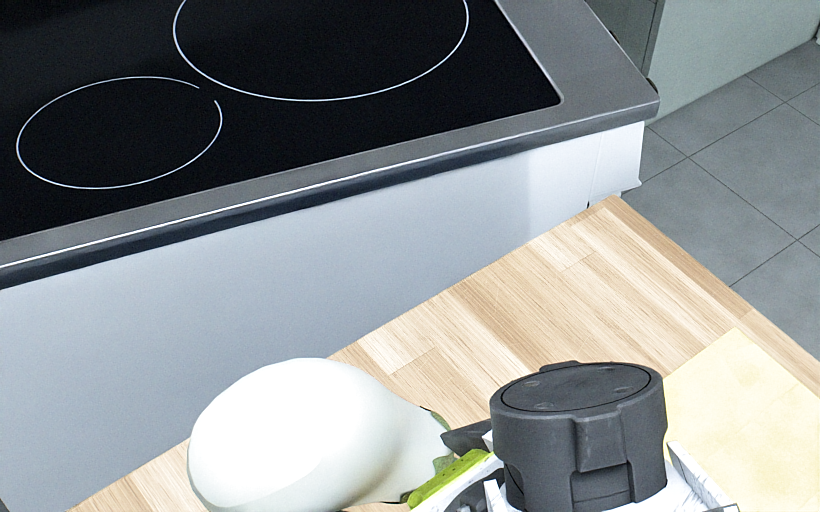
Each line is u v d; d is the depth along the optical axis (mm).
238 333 1170
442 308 948
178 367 1168
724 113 2386
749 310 986
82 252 958
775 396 923
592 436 374
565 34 1250
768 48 2489
